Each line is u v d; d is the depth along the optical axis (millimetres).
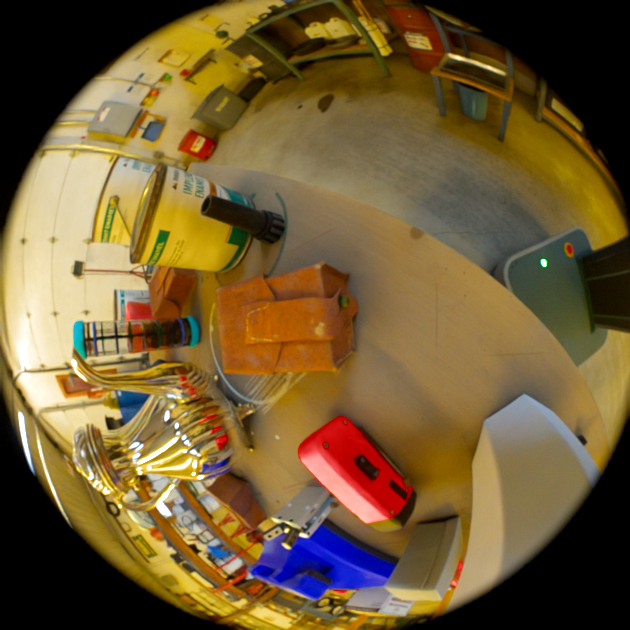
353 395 163
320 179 998
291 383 195
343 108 886
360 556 125
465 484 105
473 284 114
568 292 282
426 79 554
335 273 140
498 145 477
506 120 303
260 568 115
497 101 348
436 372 129
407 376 140
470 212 640
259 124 1287
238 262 226
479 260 644
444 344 126
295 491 204
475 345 114
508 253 568
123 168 151
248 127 1369
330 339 120
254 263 216
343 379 167
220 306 153
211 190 162
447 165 656
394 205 813
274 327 134
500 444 69
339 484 112
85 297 1468
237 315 148
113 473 72
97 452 68
